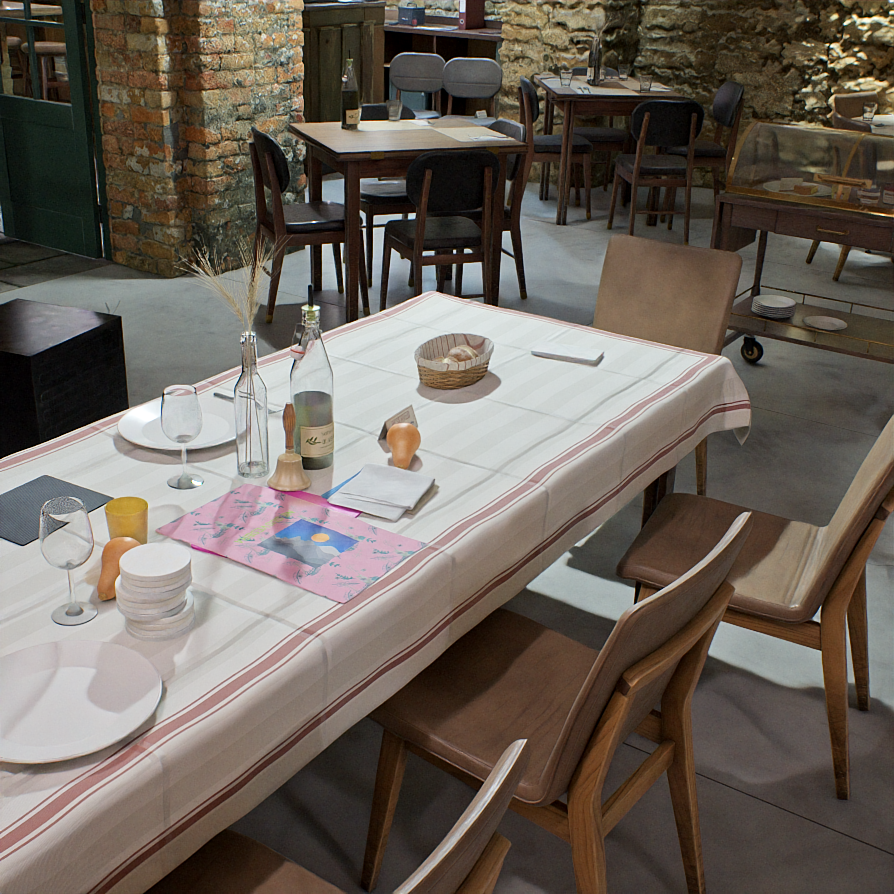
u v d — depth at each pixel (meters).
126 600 1.714
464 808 2.532
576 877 1.958
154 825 1.514
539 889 2.326
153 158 5.916
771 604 2.471
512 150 5.375
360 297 5.916
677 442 2.793
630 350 2.998
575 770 1.888
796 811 2.556
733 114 7.375
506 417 2.567
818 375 5.082
